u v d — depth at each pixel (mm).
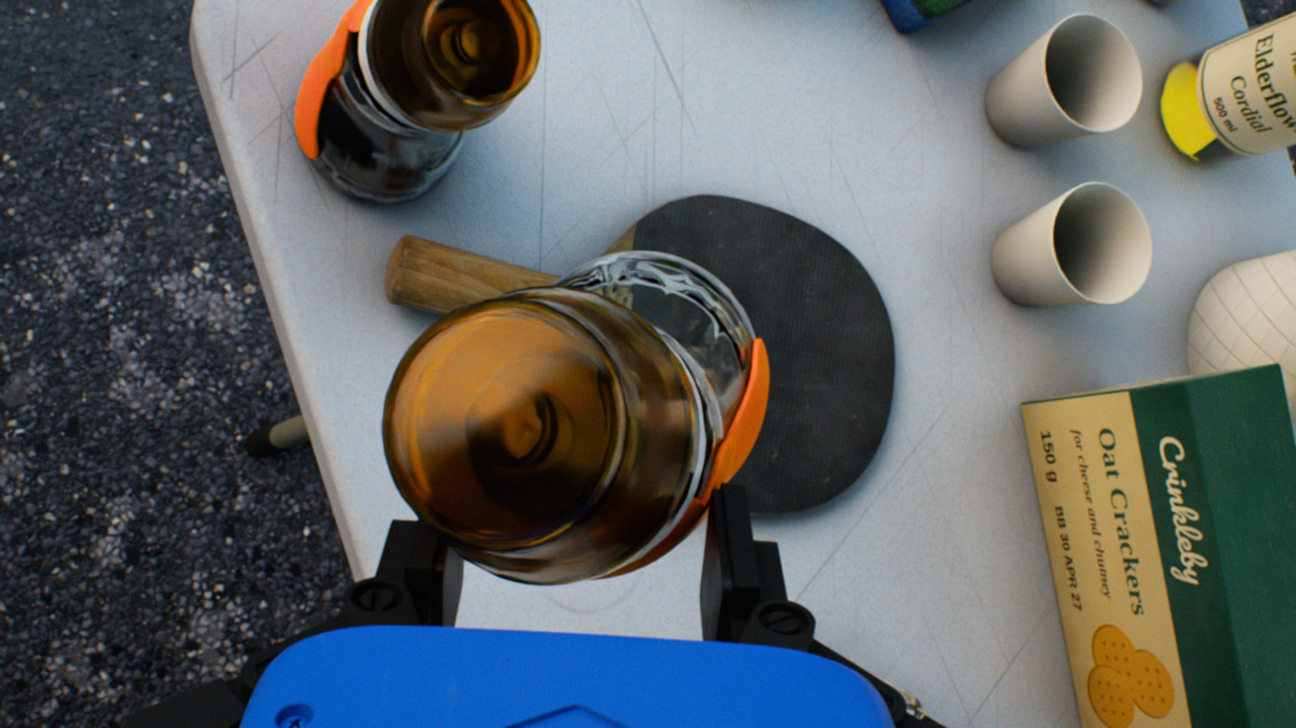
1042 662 687
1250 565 590
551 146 620
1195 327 739
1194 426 587
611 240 626
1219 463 589
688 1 654
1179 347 741
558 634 211
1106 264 686
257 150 572
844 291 659
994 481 688
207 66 571
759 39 666
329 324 575
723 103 655
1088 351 718
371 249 585
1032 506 695
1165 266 743
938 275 689
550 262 614
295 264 573
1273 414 604
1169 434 600
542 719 194
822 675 208
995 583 682
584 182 624
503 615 589
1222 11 780
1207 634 596
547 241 615
